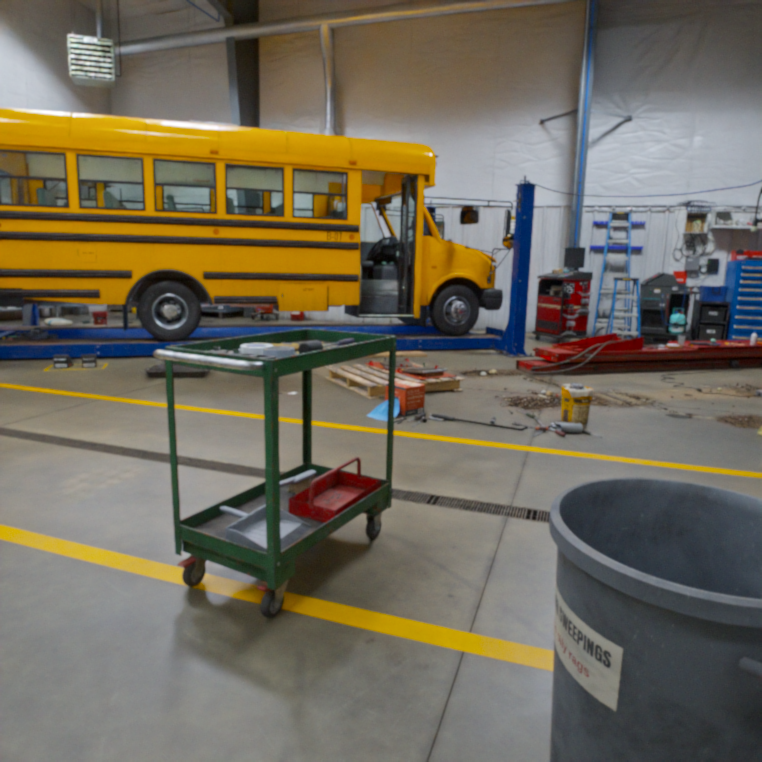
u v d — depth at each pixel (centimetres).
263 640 182.4
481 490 313.2
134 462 342.7
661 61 994.4
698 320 958.5
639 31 997.8
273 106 1244.4
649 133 1023.1
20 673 163.1
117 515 269.9
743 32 947.7
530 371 661.7
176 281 731.8
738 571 116.6
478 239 1134.6
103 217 676.4
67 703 152.6
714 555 119.9
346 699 158.0
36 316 919.5
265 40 1223.3
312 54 1197.7
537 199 1103.9
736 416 493.3
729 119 978.8
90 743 139.9
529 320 1133.1
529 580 222.3
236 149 708.9
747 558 115.0
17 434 391.4
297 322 1228.0
